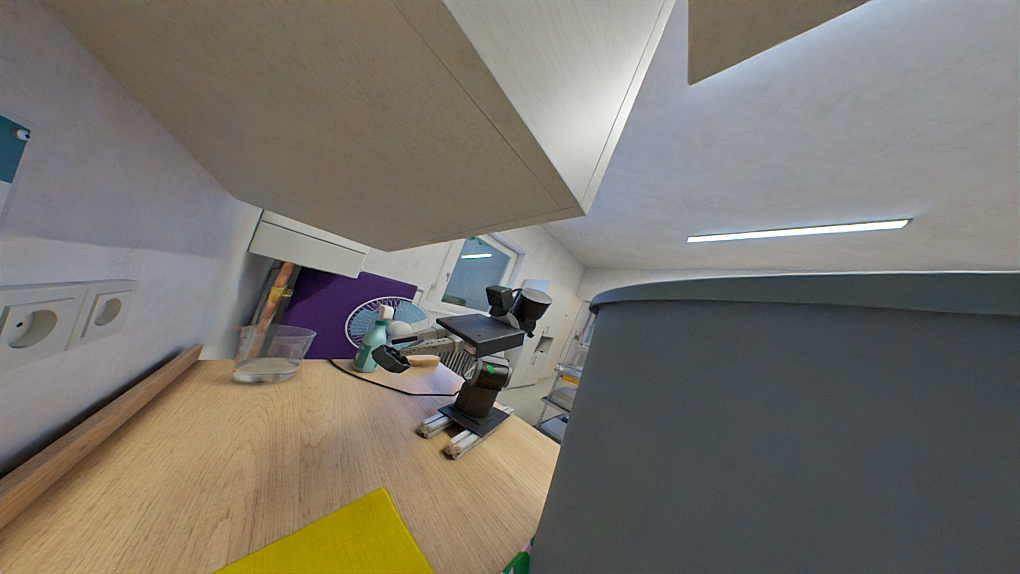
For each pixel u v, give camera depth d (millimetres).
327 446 313
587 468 154
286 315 1059
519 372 2711
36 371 179
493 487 310
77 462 216
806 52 812
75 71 133
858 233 1634
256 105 148
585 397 185
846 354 75
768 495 82
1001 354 59
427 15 79
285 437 311
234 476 240
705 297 102
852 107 935
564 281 3640
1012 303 54
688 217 1915
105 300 200
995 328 60
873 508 68
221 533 190
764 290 87
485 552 224
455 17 79
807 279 79
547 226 2732
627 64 162
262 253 656
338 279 1161
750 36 65
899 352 69
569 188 157
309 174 236
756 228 1848
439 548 218
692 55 72
